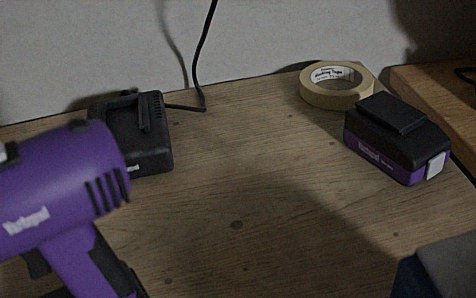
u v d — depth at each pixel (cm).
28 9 61.2
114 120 59.1
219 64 73.5
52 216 23.4
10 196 22.2
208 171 56.1
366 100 55.1
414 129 51.5
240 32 71.0
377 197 50.0
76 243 26.6
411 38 77.9
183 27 68.6
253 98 68.9
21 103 69.5
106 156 24.6
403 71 76.7
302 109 65.5
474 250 29.4
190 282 42.9
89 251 27.4
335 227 47.1
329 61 71.7
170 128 64.3
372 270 42.1
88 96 71.7
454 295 26.7
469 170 59.9
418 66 77.9
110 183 24.4
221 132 62.5
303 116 64.0
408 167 49.1
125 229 49.2
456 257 29.2
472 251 29.3
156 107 60.7
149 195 53.4
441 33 78.4
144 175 55.0
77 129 24.5
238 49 72.6
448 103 67.7
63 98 70.8
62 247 26.2
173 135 62.8
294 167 55.4
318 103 65.1
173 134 63.0
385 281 40.9
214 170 56.1
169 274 43.9
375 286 40.6
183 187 54.1
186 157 58.7
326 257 44.0
